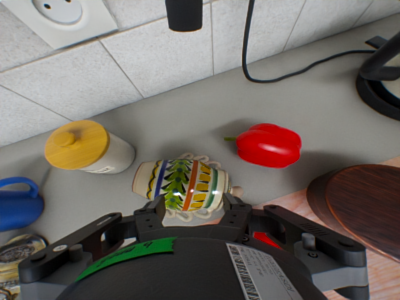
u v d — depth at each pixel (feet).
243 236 0.275
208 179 0.715
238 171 0.951
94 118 1.193
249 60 1.179
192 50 0.949
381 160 0.887
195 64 1.054
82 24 0.638
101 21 0.651
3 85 0.793
